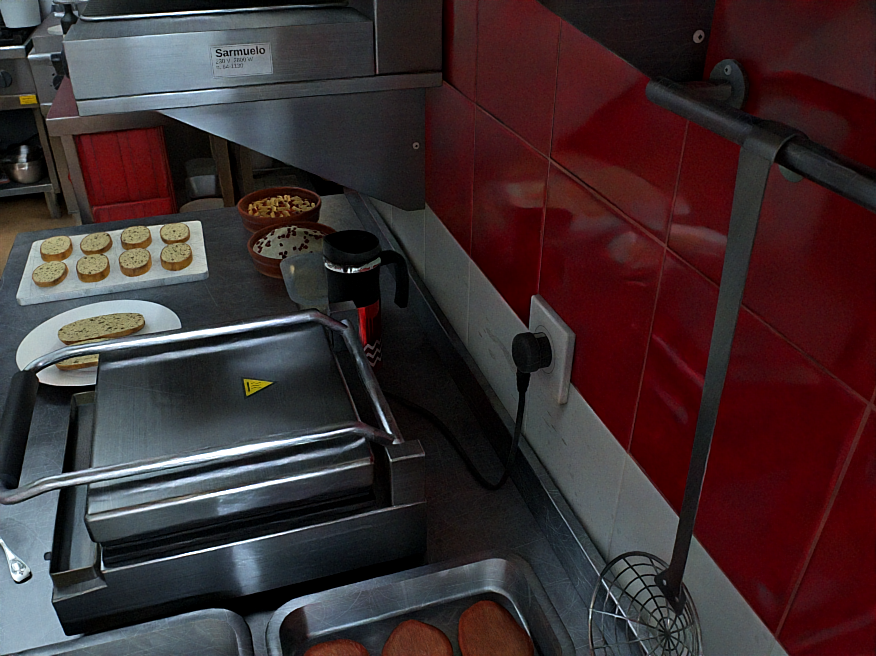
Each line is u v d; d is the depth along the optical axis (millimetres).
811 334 425
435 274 1148
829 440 424
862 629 420
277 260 1308
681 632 616
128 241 1401
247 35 852
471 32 849
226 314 1230
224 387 797
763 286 458
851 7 362
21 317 1218
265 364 835
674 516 599
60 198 3950
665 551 621
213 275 1346
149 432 733
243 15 923
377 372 1095
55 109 2496
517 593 750
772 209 440
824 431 427
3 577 770
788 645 485
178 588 704
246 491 675
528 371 754
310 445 720
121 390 791
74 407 887
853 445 409
